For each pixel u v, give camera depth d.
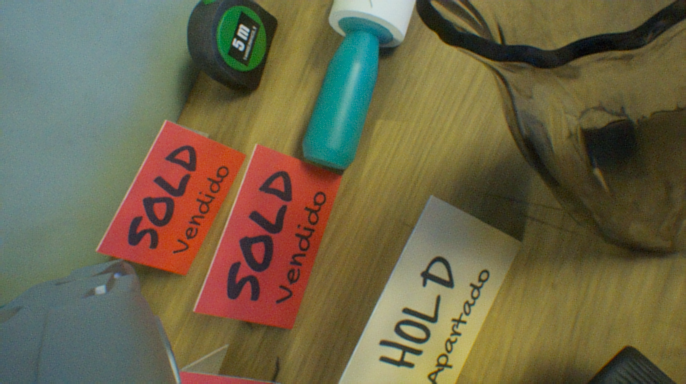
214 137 0.450
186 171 0.400
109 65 0.428
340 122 0.324
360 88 0.331
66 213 0.437
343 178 0.358
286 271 0.339
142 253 0.396
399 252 0.317
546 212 0.278
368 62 0.336
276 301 0.336
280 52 0.436
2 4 0.365
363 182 0.348
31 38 0.383
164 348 0.086
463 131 0.318
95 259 0.468
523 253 0.278
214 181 0.411
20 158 0.399
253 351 0.355
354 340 0.316
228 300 0.320
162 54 0.460
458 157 0.315
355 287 0.326
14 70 0.380
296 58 0.423
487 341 0.275
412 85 0.350
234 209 0.319
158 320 0.099
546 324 0.262
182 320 0.401
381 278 0.318
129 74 0.443
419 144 0.333
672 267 0.243
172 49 0.466
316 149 0.323
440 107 0.333
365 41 0.339
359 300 0.322
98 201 0.454
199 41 0.399
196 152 0.401
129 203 0.385
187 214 0.406
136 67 0.446
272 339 0.350
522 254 0.278
